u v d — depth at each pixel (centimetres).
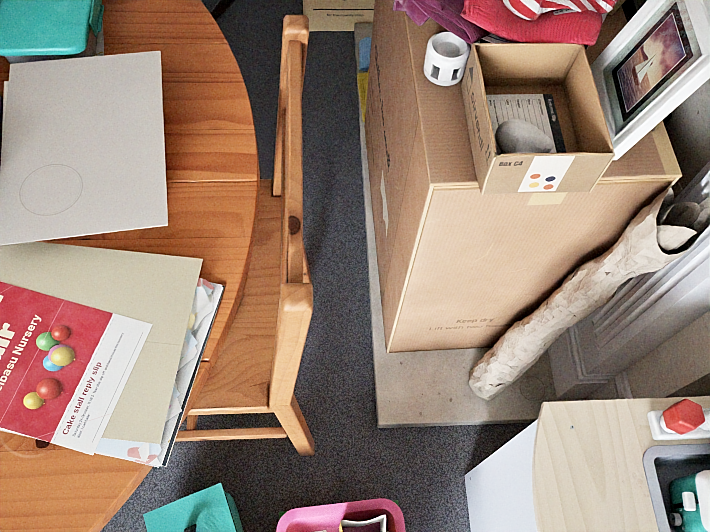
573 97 88.1
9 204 71.9
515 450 101.8
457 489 138.1
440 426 144.1
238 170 81.5
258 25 197.2
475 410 142.0
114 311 70.4
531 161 77.7
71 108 78.3
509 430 144.4
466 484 137.5
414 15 91.7
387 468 139.4
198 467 137.7
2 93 85.4
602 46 97.2
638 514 78.3
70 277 72.0
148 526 116.0
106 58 82.2
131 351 68.4
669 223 92.7
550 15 87.8
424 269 108.0
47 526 61.9
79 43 82.1
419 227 94.8
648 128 81.3
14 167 74.1
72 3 85.1
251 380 100.9
